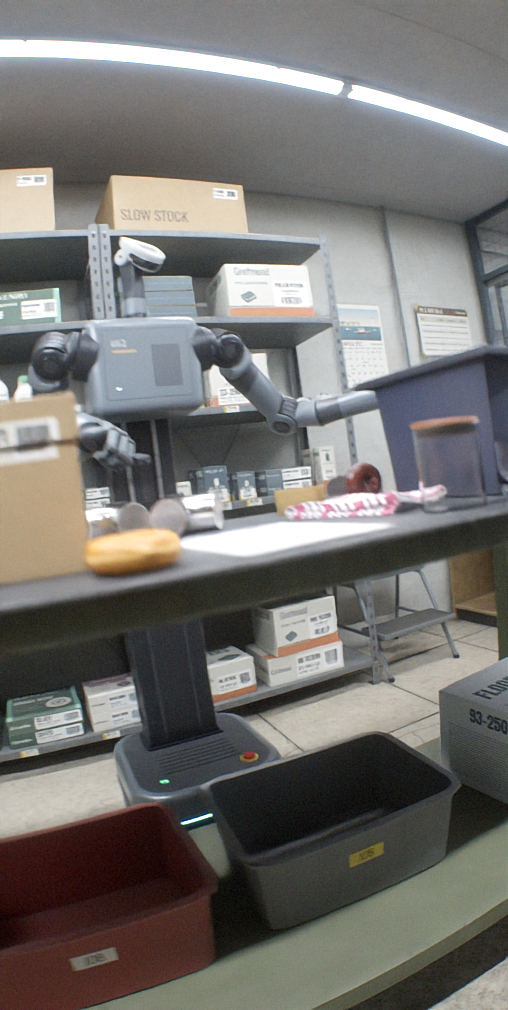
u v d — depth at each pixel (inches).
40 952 23.17
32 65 58.00
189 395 53.47
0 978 22.16
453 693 45.43
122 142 81.44
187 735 60.92
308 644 91.11
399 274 120.91
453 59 65.91
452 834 38.03
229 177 99.09
